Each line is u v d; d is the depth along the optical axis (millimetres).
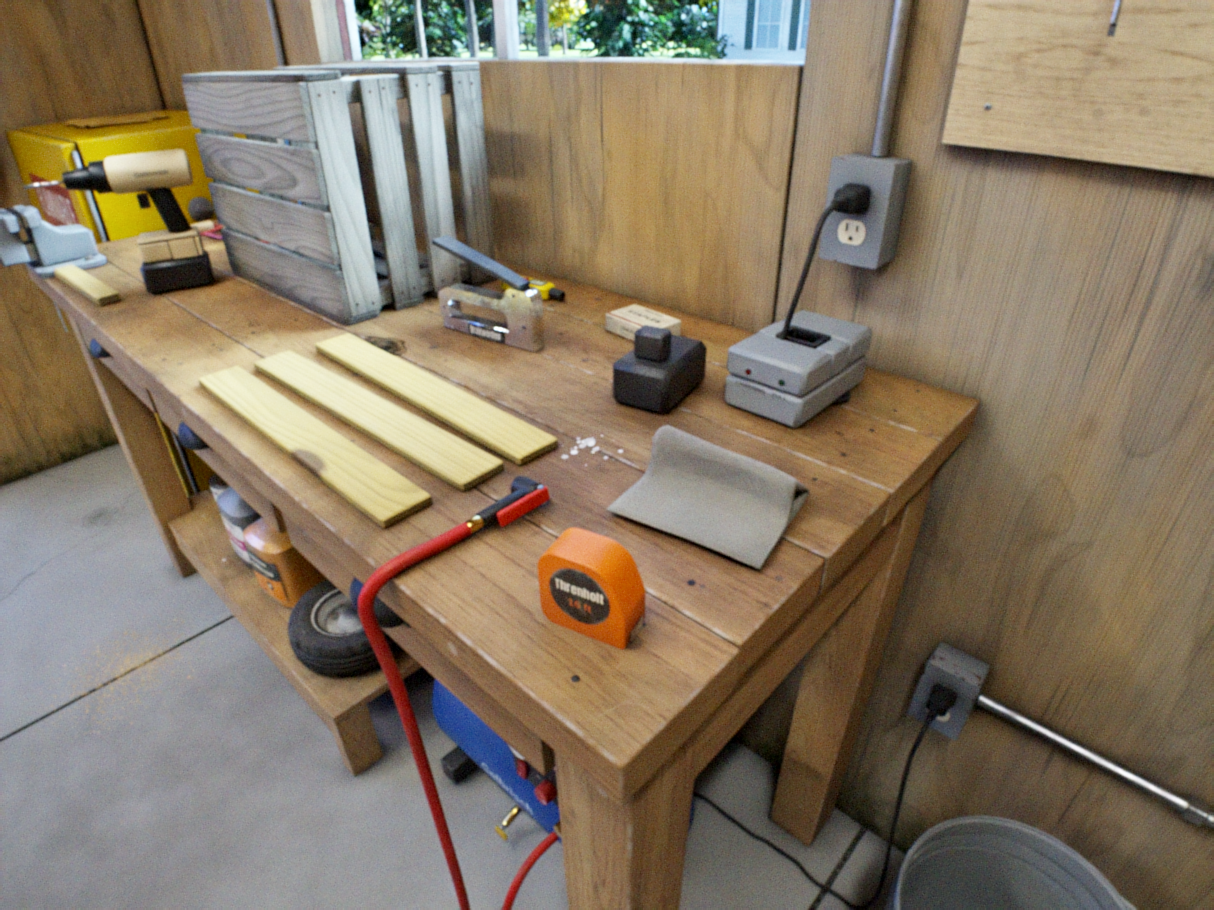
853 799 1265
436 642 547
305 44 1527
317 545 817
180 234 1188
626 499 637
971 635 959
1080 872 861
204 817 1300
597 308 1101
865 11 738
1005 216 727
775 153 879
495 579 560
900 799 968
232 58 1799
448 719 1276
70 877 1190
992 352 793
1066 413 762
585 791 563
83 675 1599
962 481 881
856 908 1132
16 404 2261
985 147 698
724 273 1008
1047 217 699
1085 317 711
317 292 1073
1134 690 825
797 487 618
